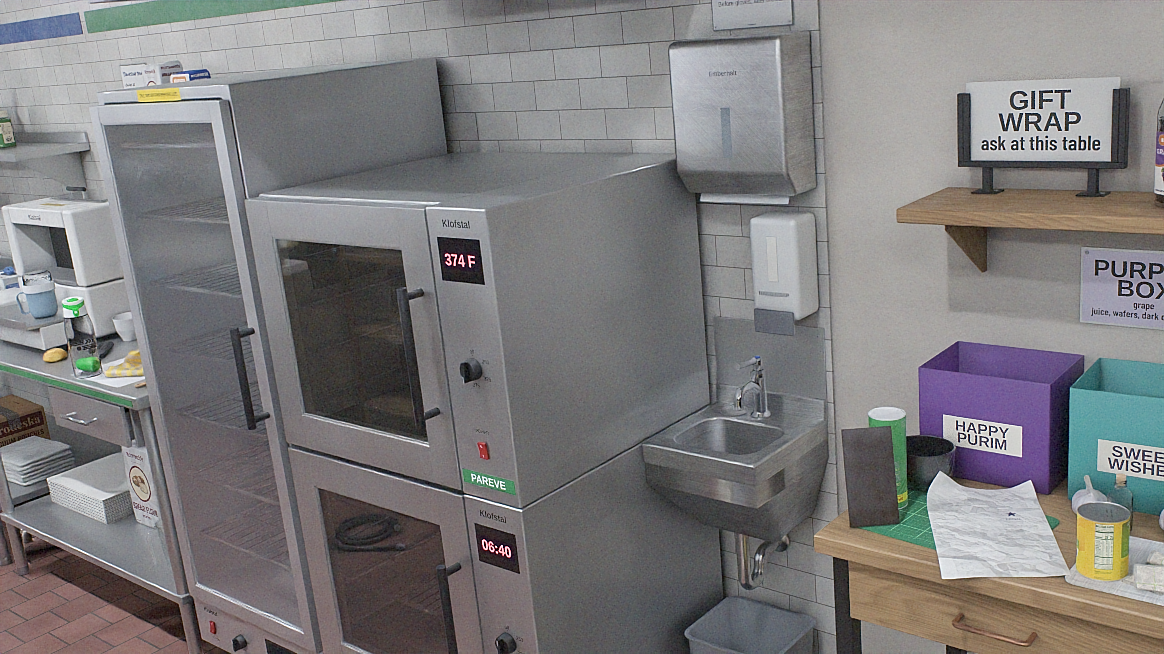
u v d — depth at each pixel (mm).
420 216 2300
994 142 2204
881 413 2100
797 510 2669
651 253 2590
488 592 2482
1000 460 2150
